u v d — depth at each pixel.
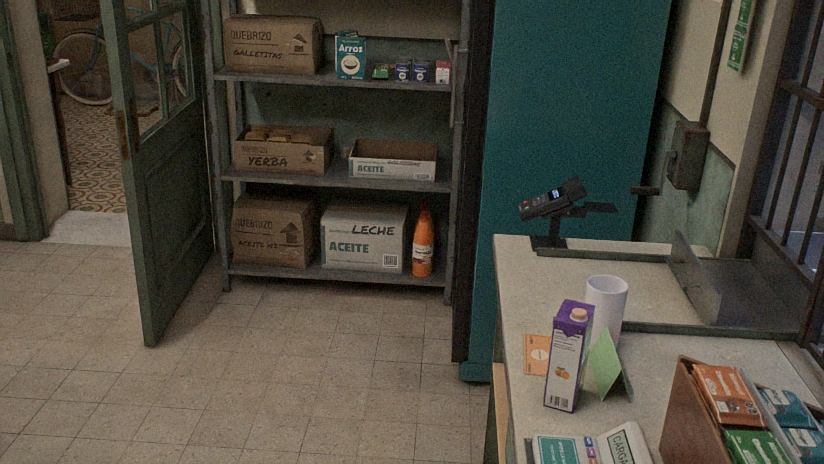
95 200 4.655
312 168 3.437
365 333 3.351
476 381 3.035
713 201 2.074
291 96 3.681
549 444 1.260
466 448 2.670
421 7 3.478
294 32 3.205
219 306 3.520
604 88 2.493
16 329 3.270
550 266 1.949
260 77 3.209
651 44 2.427
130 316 3.407
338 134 3.748
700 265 1.757
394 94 3.651
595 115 2.532
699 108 2.234
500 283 1.851
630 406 1.412
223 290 3.644
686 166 2.165
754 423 1.069
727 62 1.930
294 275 3.592
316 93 3.669
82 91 6.954
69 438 2.637
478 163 2.635
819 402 1.448
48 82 4.182
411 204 3.882
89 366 3.038
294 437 2.688
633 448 1.208
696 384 1.181
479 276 2.803
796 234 1.932
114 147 5.624
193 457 2.573
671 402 1.246
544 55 2.459
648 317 1.724
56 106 4.657
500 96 2.522
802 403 1.205
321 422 2.771
